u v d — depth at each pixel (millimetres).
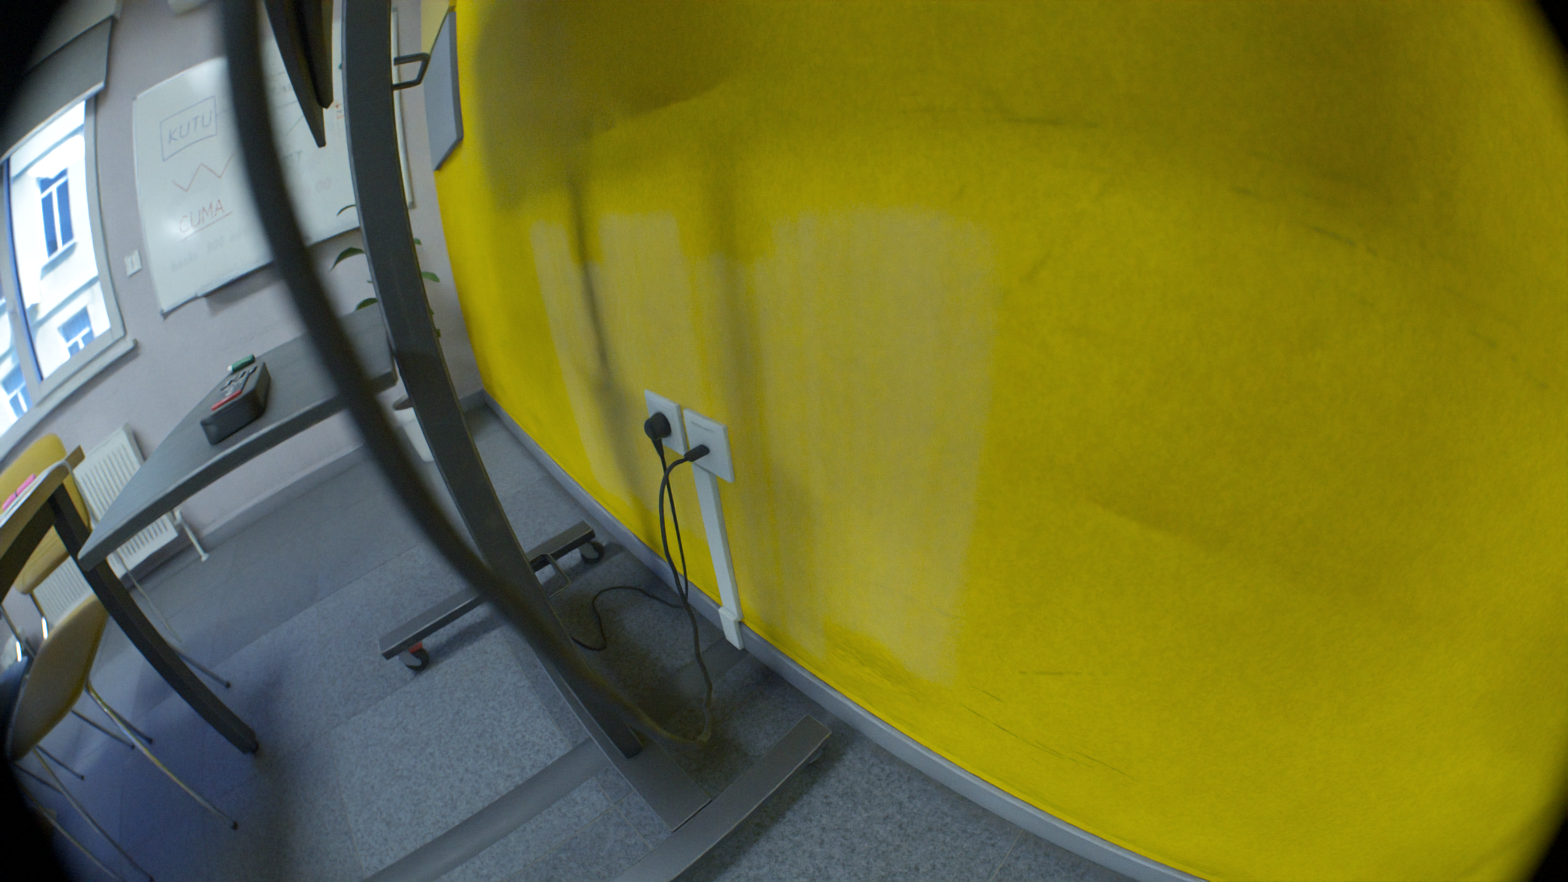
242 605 753
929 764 582
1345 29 66
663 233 507
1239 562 228
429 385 267
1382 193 95
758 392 508
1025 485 334
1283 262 157
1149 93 169
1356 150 98
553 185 655
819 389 443
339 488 1328
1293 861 194
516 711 691
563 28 473
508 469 1415
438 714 653
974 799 546
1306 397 170
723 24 324
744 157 382
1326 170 117
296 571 923
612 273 624
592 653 822
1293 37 93
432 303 1590
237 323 926
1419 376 108
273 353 345
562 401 1024
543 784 567
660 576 998
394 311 233
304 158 933
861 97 287
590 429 952
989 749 493
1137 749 334
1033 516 339
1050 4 176
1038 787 457
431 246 1504
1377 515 144
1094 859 416
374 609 856
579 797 565
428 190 1403
